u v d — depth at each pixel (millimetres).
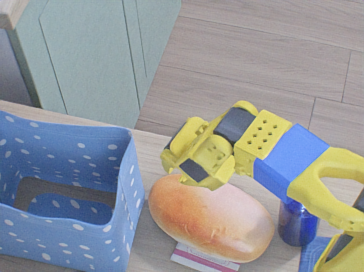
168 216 818
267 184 608
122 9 1417
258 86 1893
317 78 1900
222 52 1959
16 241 805
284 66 1925
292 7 2038
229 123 624
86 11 1220
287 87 1888
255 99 1871
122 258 798
